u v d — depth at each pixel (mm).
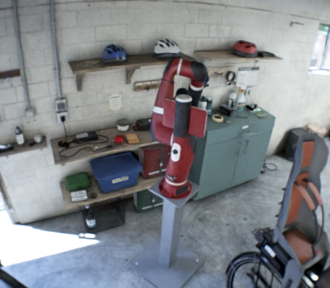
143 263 2117
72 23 1693
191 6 2025
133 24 1901
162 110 1563
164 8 1938
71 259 2086
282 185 3109
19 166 2037
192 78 1535
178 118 1383
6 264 1935
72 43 1768
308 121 3730
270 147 3557
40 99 1861
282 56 2787
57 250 2144
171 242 1874
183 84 2391
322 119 3925
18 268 1925
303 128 3753
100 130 2228
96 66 1724
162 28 2022
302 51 2902
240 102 2689
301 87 3234
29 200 2241
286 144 3730
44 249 2132
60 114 1963
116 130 2244
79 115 2082
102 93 2081
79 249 2186
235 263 1702
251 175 3016
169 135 1540
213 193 2924
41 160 2112
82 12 1685
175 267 2103
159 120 1574
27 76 1728
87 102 2059
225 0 2125
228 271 1776
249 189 3027
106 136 2152
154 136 1596
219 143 2470
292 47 2790
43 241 2204
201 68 1486
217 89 2601
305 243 1269
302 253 1199
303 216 1374
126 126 2224
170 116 1470
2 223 2303
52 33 1651
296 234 1332
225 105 2652
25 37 1587
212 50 2340
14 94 1743
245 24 2348
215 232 2467
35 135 1928
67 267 2013
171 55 1891
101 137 2135
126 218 2556
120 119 2266
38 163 2111
